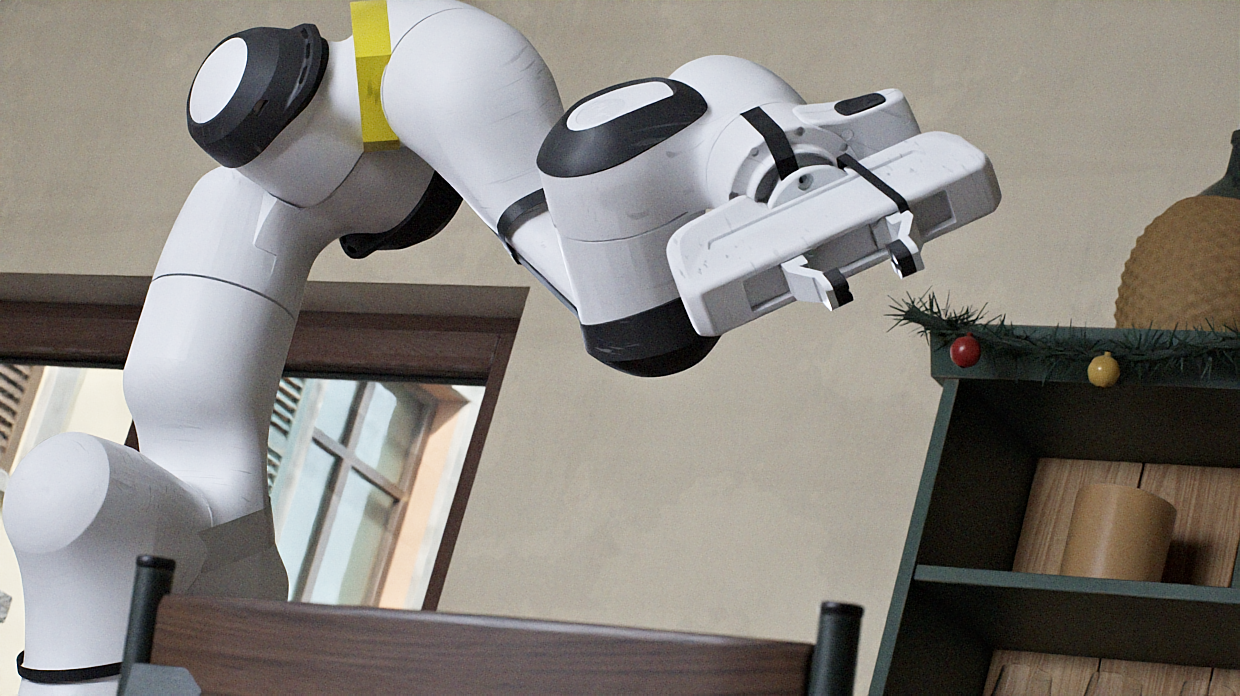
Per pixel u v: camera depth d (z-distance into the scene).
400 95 2.475
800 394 5.166
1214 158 4.997
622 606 5.158
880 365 5.120
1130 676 4.701
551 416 5.368
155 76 6.094
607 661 1.343
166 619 1.481
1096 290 4.998
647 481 5.231
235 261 2.609
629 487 5.242
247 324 2.600
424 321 5.724
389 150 2.591
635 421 5.288
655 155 2.258
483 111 2.443
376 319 5.775
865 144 2.231
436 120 2.448
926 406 5.052
